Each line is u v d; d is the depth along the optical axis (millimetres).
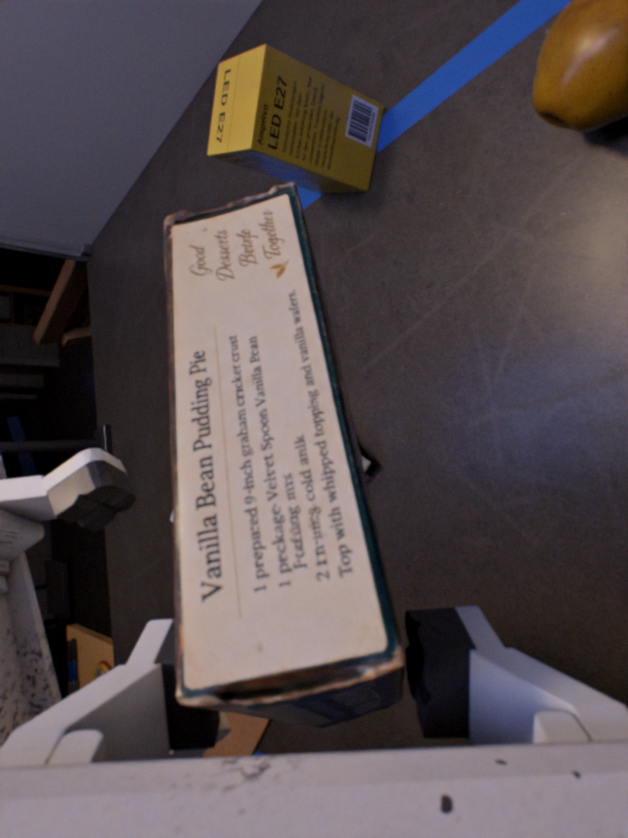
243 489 90
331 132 405
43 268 4717
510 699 88
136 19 565
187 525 89
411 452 409
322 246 489
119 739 87
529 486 336
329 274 482
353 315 458
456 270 377
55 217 905
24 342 4190
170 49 606
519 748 62
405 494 414
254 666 76
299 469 91
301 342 105
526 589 338
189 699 76
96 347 990
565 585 319
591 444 306
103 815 55
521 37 337
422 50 398
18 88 634
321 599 79
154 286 783
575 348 313
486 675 92
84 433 3822
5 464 6167
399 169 417
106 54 603
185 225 132
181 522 89
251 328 109
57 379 4379
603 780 56
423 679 96
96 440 936
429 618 105
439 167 387
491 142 355
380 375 434
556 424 322
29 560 4440
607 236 299
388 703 135
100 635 1283
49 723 79
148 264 800
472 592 368
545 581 328
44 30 564
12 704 145
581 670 312
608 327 299
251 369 104
